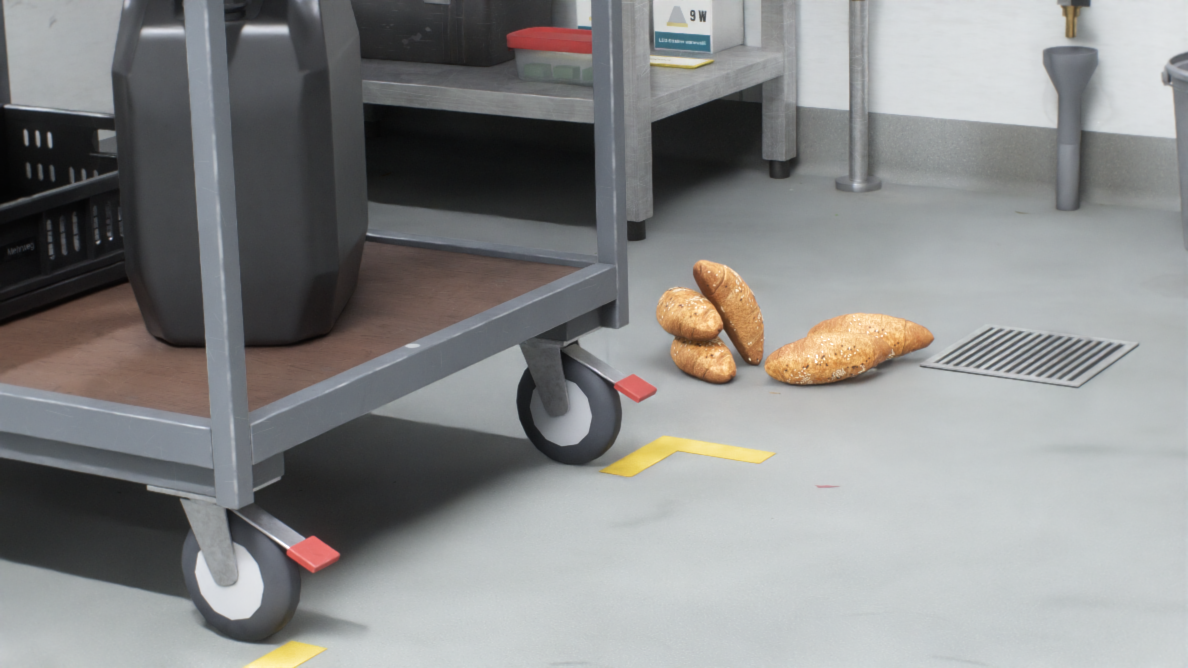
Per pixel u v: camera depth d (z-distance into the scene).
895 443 3.007
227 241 2.341
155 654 2.473
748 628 2.498
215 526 2.463
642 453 2.994
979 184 4.195
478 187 4.301
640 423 3.101
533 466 2.963
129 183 2.635
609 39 2.851
